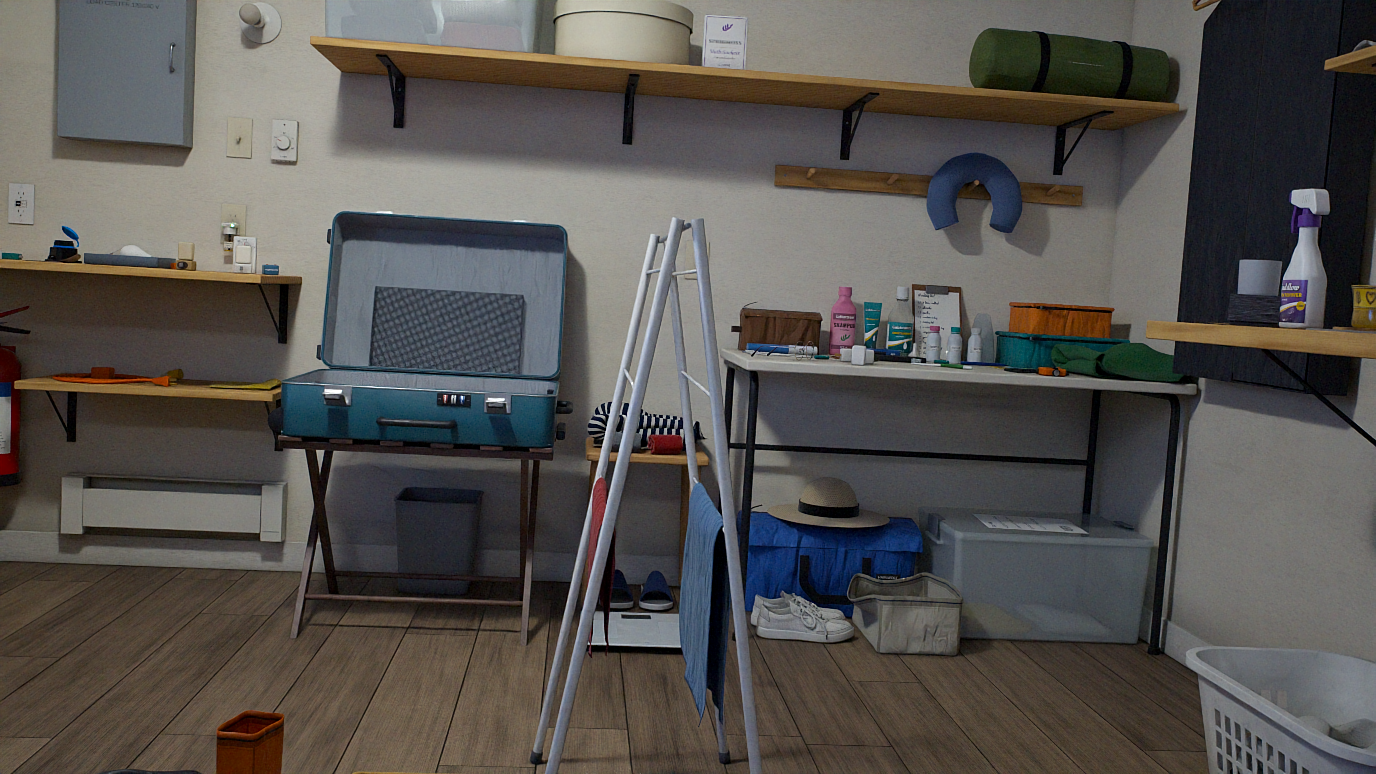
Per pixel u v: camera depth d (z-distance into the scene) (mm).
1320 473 2664
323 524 3121
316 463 2987
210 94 3484
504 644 3011
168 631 2952
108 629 2940
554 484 3667
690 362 3674
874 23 3641
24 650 2747
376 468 3615
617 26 3184
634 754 2348
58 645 2796
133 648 2807
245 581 3465
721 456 1690
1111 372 3166
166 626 2992
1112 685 2974
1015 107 3420
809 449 3650
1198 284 3002
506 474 3652
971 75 3400
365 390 2905
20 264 3038
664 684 2778
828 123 3653
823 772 2315
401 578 3303
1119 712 2773
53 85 3444
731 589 1712
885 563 3451
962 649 3210
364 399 2906
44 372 3506
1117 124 3611
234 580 3470
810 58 3632
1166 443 3363
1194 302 3017
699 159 3627
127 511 3495
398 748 2308
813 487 3515
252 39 3473
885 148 3675
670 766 2300
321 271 3553
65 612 3058
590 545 2145
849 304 3612
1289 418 2790
